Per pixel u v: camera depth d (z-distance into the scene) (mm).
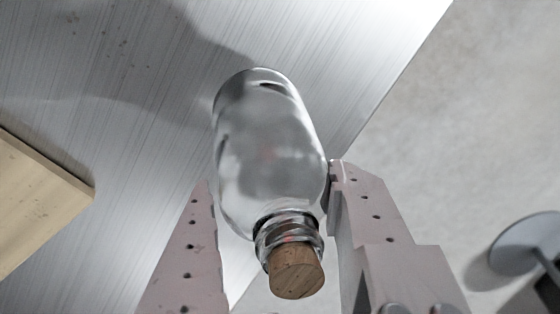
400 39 194
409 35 193
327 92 203
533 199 1560
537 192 1543
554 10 1160
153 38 178
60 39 173
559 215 1609
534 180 1507
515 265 1727
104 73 183
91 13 169
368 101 209
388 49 195
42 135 195
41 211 206
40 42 173
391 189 1436
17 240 214
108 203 221
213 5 174
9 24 167
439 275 91
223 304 95
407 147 1348
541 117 1357
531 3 1140
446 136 1346
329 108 208
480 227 1603
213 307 94
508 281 1818
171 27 177
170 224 234
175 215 231
